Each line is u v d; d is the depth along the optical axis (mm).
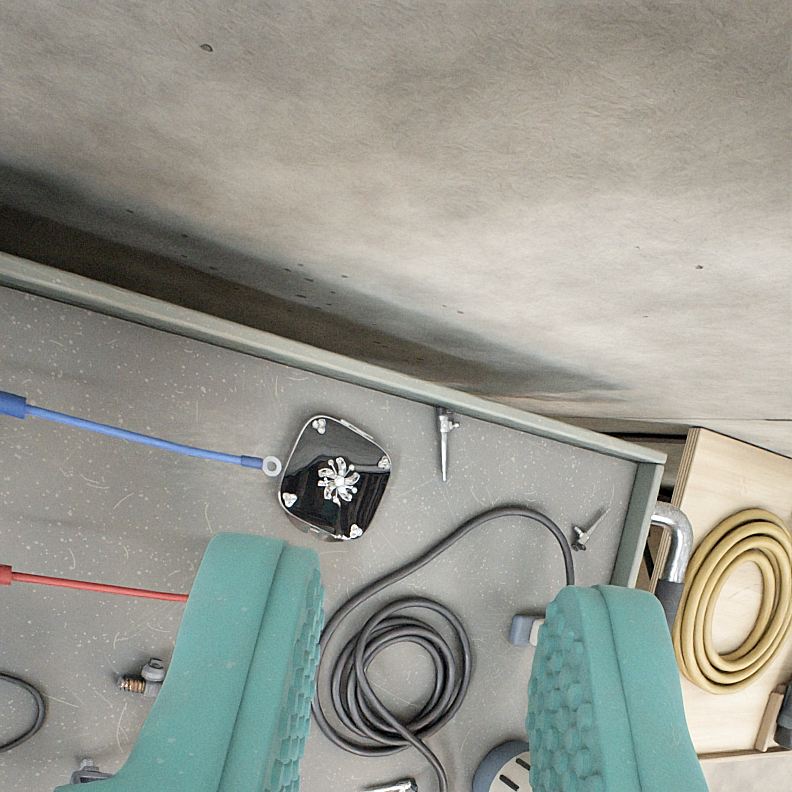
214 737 55
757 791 2627
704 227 268
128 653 421
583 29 173
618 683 68
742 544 777
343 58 204
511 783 568
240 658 61
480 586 551
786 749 1015
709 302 349
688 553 643
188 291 554
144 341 374
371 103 226
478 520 522
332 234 357
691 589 764
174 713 56
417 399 474
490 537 541
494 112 217
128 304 347
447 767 594
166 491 404
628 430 852
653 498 595
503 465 526
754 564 840
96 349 363
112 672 420
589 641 71
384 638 503
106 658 415
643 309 380
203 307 606
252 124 256
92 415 372
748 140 206
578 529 582
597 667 69
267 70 218
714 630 839
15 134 307
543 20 172
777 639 879
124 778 51
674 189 243
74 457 373
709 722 898
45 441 364
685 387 553
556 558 585
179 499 409
